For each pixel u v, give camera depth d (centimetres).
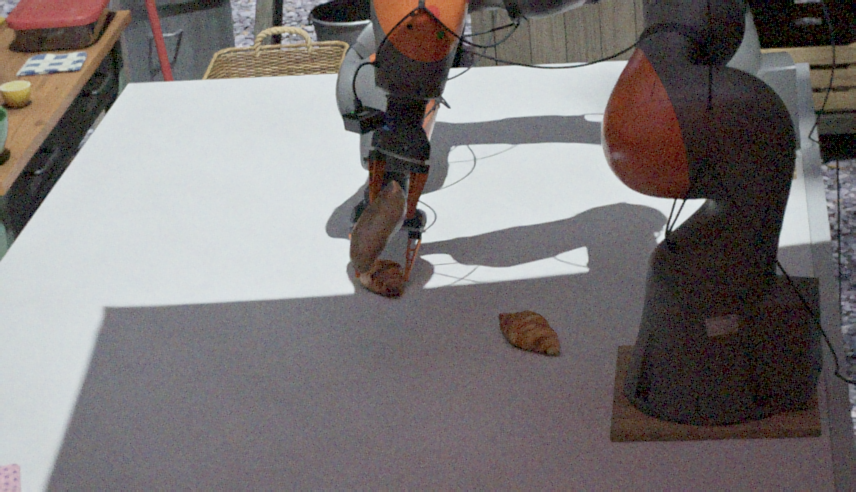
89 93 450.8
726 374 295.3
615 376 312.5
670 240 298.9
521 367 320.3
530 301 340.9
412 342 331.0
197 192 395.5
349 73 349.0
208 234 376.9
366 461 298.1
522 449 297.5
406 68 310.5
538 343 323.0
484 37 579.1
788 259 347.3
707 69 290.0
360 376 321.9
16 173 396.3
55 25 452.5
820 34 614.1
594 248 357.6
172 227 381.2
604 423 302.3
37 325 348.0
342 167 400.9
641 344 302.6
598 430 300.6
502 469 292.9
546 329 324.2
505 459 295.3
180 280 359.7
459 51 636.1
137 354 335.1
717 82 287.3
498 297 343.3
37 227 386.5
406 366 323.7
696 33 297.3
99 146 422.3
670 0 301.5
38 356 337.4
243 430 309.3
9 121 418.0
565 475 290.0
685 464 289.9
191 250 371.0
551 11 315.3
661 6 301.9
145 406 318.7
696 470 288.2
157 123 431.6
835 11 611.2
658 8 302.2
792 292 296.3
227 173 403.0
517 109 421.6
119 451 306.6
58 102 425.9
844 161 586.6
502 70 443.6
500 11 576.3
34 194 417.0
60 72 442.7
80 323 347.4
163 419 314.5
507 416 306.6
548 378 316.3
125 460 304.0
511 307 339.5
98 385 326.4
